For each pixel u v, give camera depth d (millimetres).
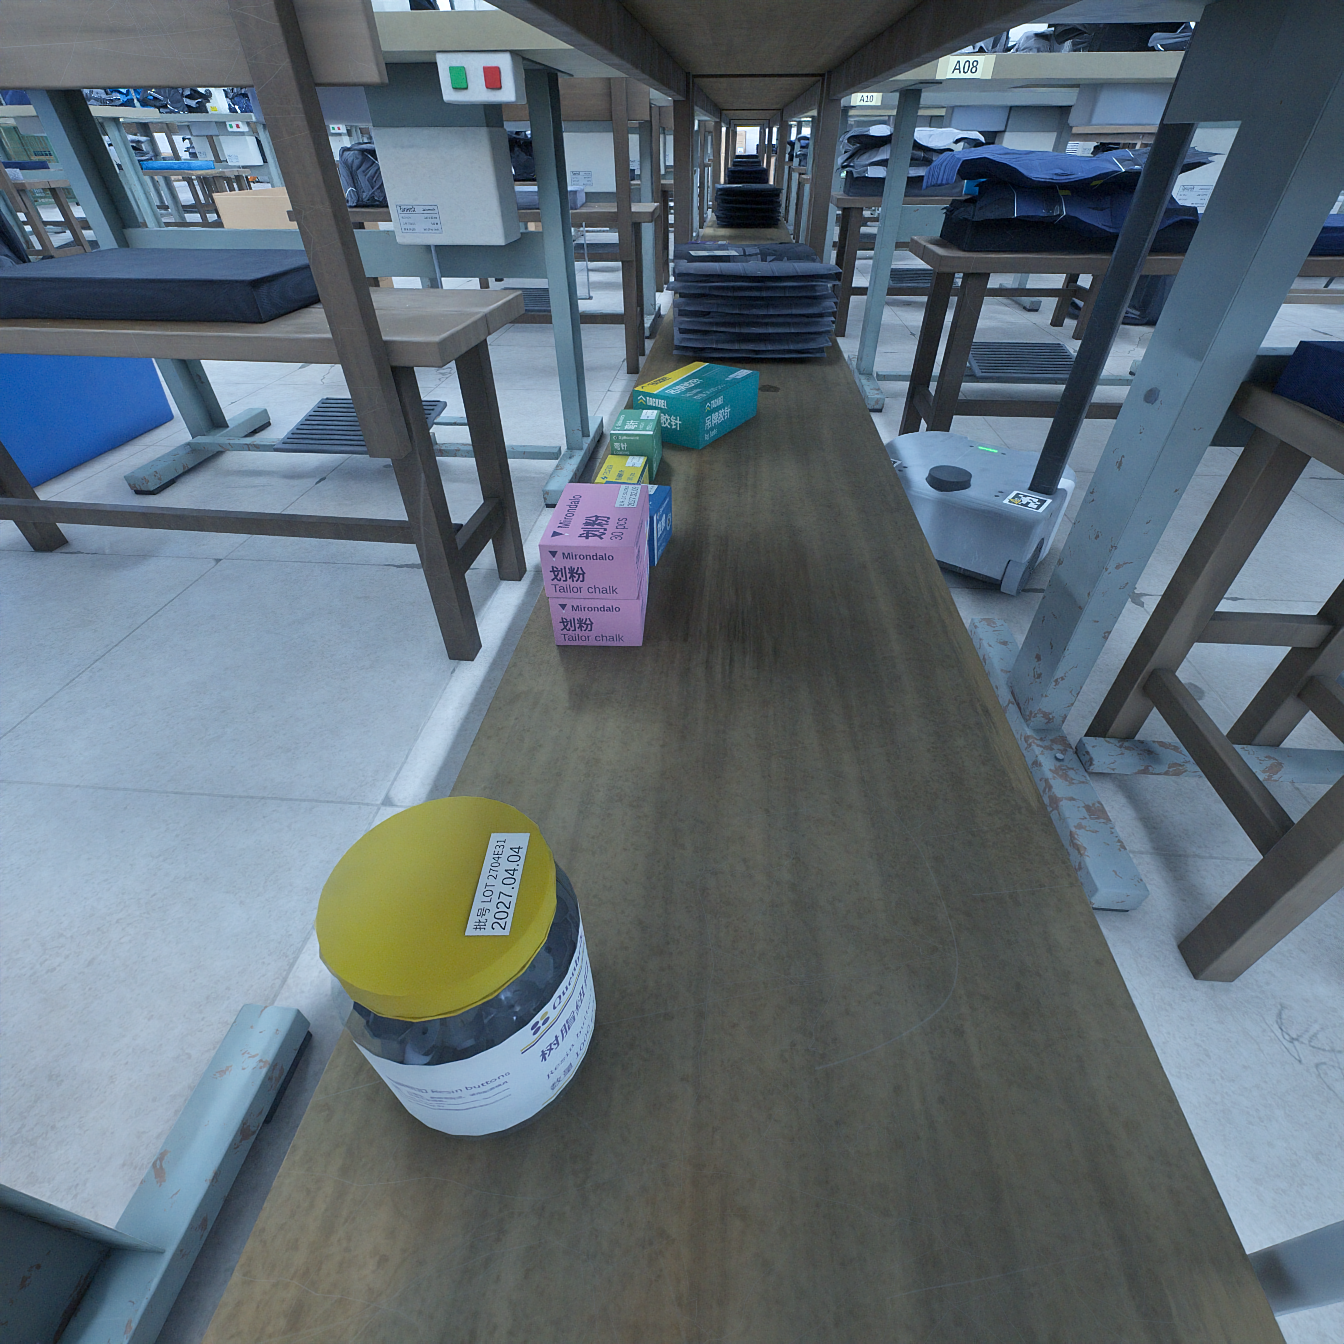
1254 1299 230
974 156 1129
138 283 737
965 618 1084
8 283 749
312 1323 226
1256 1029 584
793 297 1136
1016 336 2614
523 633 539
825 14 770
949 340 1303
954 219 1219
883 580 603
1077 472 1554
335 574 1197
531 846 233
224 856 727
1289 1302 242
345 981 197
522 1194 253
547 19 468
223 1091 508
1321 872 503
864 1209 249
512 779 417
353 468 1581
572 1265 237
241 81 573
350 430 1496
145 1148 517
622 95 1723
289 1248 241
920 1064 288
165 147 10472
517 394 2035
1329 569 1204
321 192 594
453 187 1169
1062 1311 228
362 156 1965
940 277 1416
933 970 321
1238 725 788
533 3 419
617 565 477
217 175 4389
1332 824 488
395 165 1155
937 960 325
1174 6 623
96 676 971
